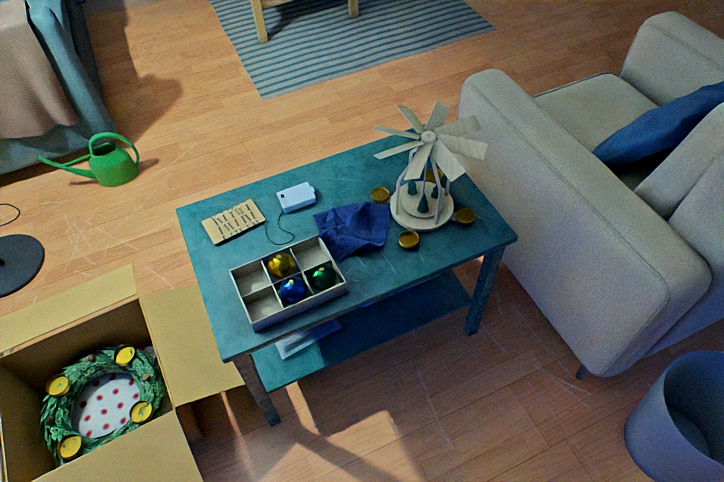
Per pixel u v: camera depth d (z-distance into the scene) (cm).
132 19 272.7
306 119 218.4
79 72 178.5
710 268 99.2
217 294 108.5
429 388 145.6
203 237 118.0
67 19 209.0
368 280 109.4
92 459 113.3
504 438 136.7
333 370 149.9
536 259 133.2
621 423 138.0
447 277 147.5
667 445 113.9
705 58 138.5
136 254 178.0
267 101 226.7
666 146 114.5
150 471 114.2
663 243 100.4
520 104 127.4
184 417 125.9
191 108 225.6
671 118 105.4
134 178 199.7
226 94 230.8
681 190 102.1
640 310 103.9
